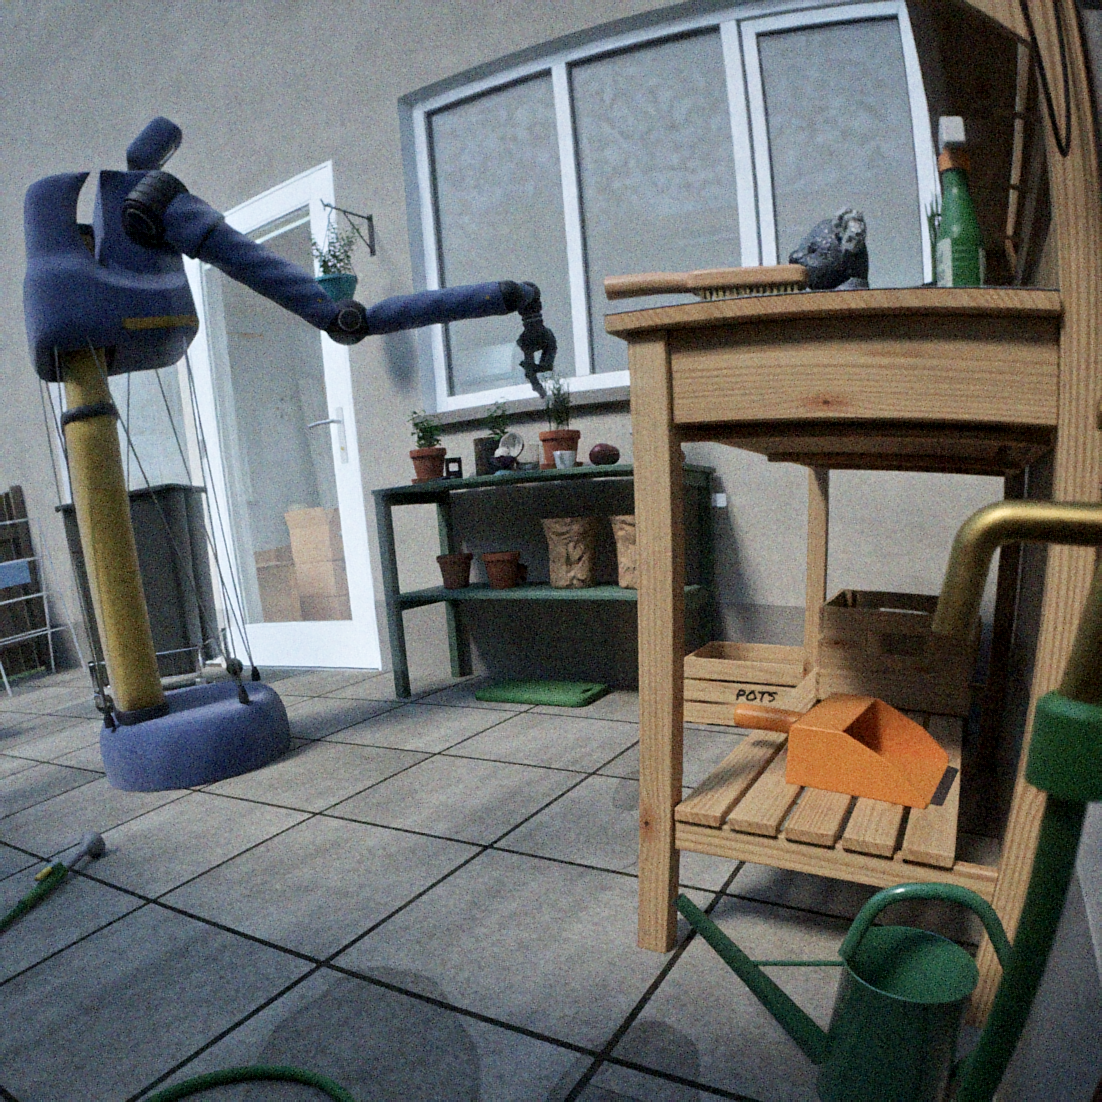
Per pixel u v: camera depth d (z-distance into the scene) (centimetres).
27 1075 90.1
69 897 138.5
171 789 192.6
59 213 128.9
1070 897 59.0
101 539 168.6
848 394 65.8
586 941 111.6
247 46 210.2
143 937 122.1
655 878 102.5
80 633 433.3
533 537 253.3
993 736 160.7
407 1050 92.0
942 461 102.3
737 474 208.0
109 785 203.2
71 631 407.6
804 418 69.4
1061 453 56.3
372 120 206.6
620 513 233.2
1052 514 30.1
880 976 78.5
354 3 183.8
